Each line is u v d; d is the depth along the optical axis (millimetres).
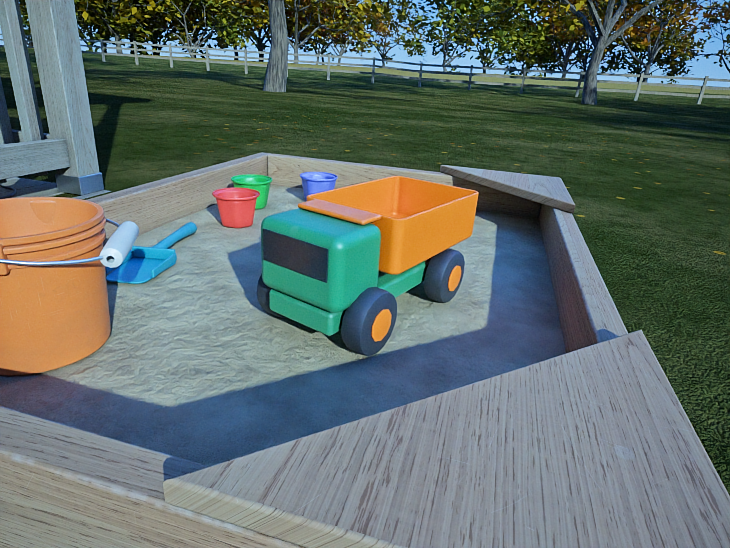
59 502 289
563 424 315
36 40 1420
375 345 553
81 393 468
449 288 686
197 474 258
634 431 313
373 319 532
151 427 432
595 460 286
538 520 244
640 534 240
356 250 506
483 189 1213
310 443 284
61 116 1491
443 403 327
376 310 532
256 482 255
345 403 482
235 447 414
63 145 1512
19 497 300
